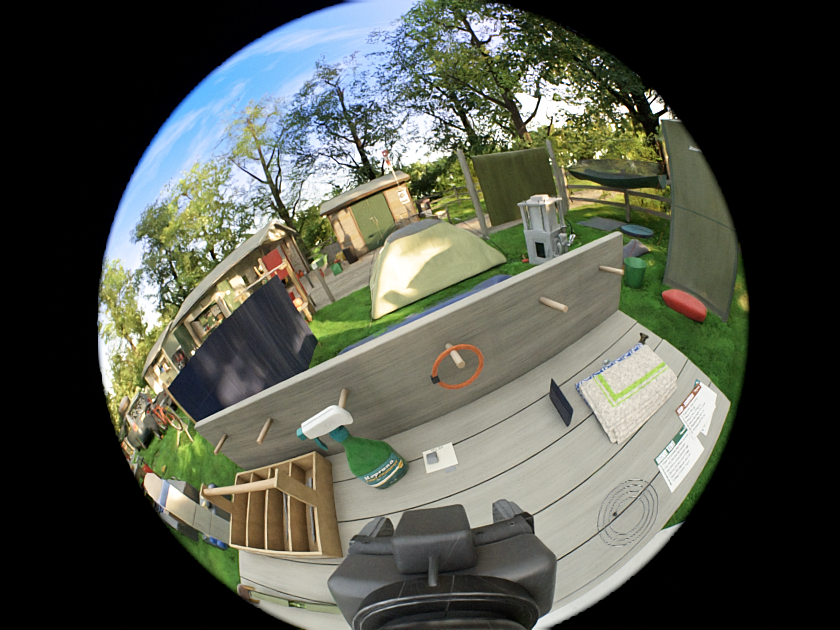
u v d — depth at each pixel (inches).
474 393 21.54
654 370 13.22
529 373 22.22
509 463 15.39
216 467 56.27
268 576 7.41
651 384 12.51
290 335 90.26
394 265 115.87
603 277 19.35
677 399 10.18
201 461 60.43
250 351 57.73
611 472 10.24
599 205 163.38
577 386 17.75
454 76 203.61
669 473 6.26
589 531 7.47
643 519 5.16
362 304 142.75
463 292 108.15
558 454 14.06
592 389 16.02
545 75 92.03
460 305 16.83
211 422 15.76
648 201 96.54
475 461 16.73
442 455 18.27
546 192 154.23
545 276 17.26
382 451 15.55
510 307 17.77
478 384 21.05
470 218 266.52
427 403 20.54
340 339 112.32
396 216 294.00
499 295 16.98
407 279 116.99
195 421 27.13
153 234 268.53
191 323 280.01
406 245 117.15
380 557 2.45
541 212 84.63
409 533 2.39
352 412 18.96
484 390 21.73
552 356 22.40
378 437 21.45
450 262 118.10
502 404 20.56
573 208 178.25
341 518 14.74
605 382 15.75
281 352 78.53
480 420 20.05
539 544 2.02
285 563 9.63
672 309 43.96
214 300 249.13
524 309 18.25
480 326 17.87
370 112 305.91
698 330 31.28
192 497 34.11
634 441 10.85
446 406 21.42
